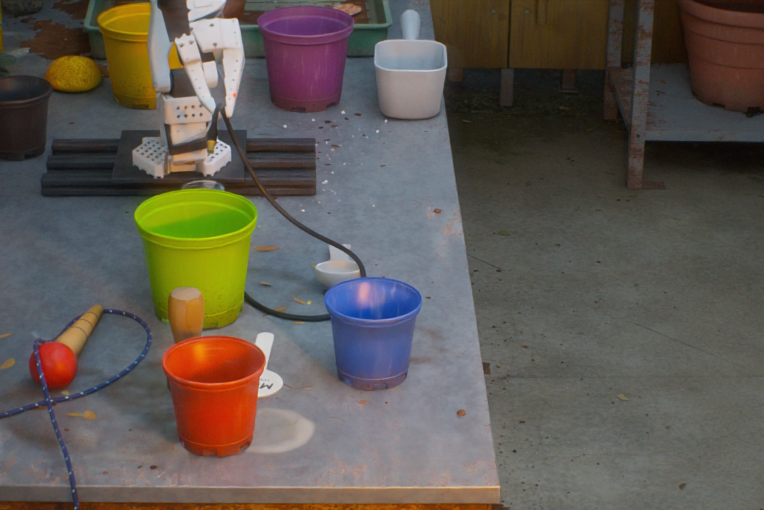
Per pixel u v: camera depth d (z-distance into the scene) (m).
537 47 4.821
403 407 1.815
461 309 1.996
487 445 1.756
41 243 2.122
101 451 1.735
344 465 1.722
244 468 1.715
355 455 1.737
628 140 4.421
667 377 3.648
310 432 1.772
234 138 2.021
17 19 2.799
